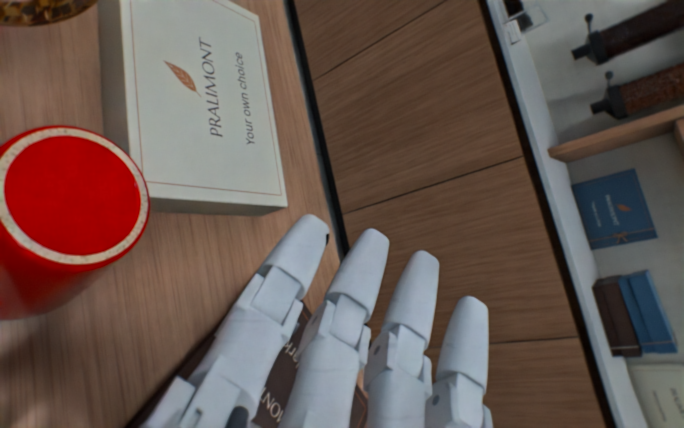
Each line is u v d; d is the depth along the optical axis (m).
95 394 0.258
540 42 1.631
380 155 1.616
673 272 1.390
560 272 1.260
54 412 0.241
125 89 0.290
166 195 0.291
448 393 0.112
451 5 1.445
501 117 1.346
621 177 1.433
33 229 0.180
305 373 0.092
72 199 0.195
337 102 1.742
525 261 1.305
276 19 0.511
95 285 0.275
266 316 0.094
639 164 1.444
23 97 0.272
